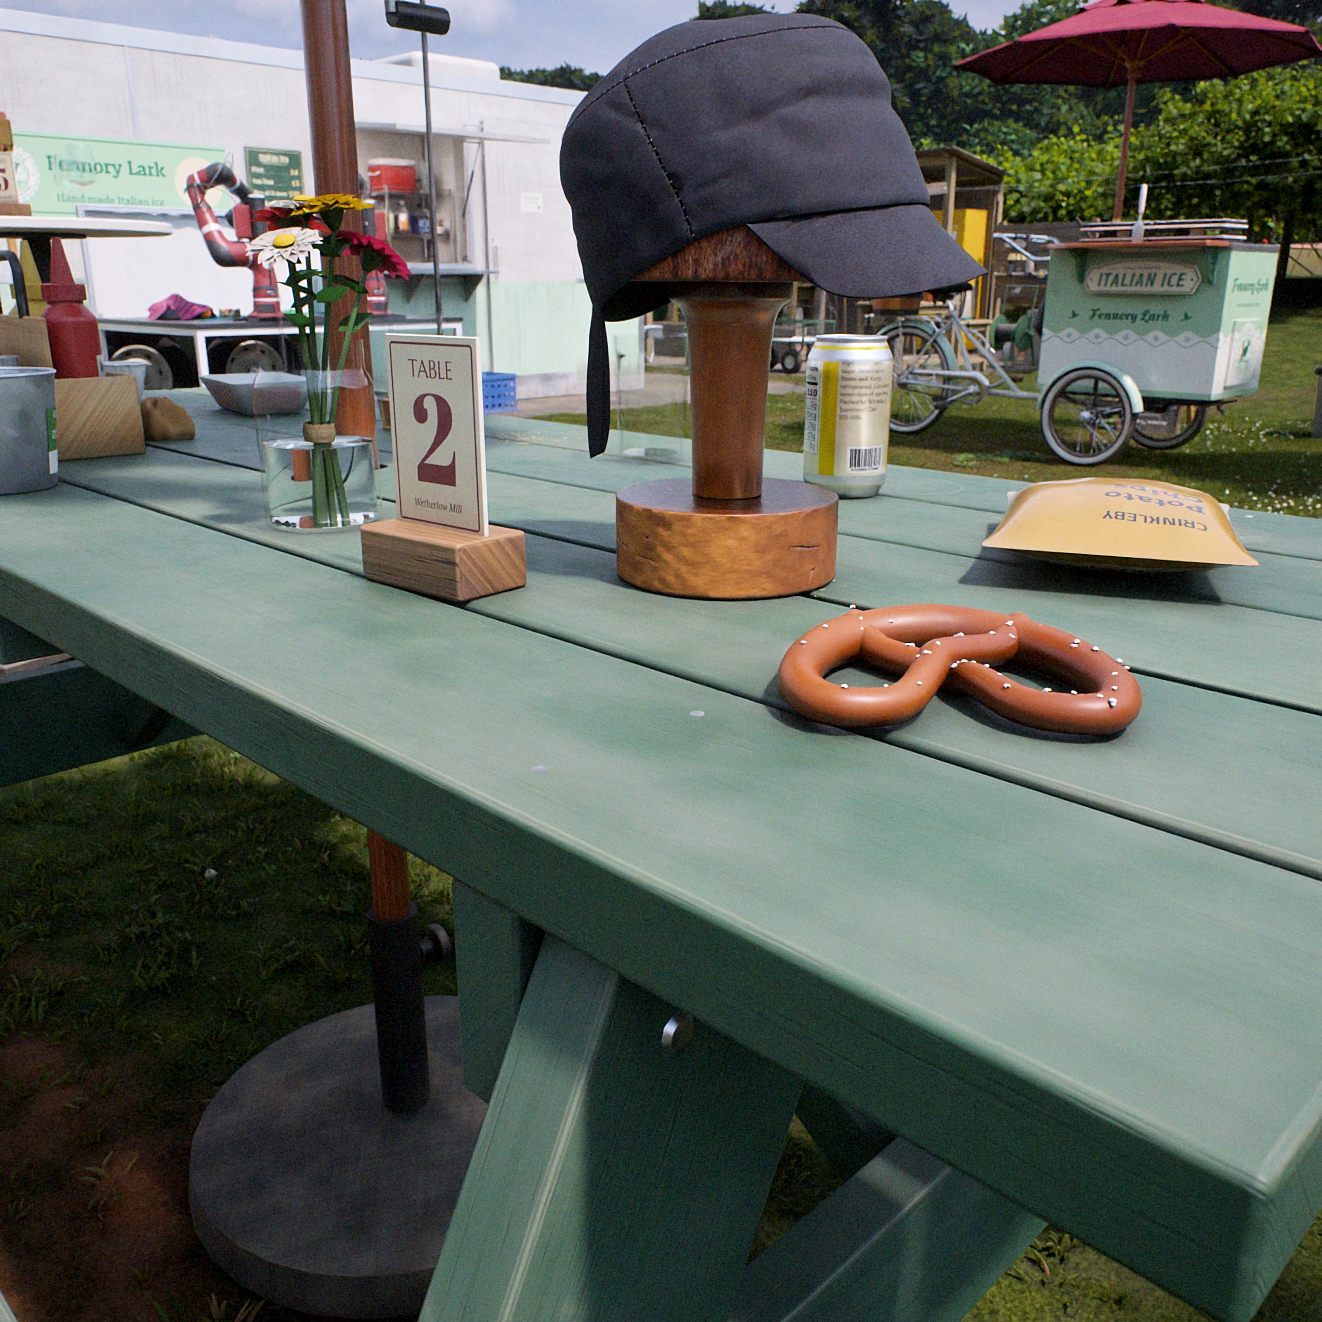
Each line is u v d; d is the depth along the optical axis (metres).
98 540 0.776
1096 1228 0.253
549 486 0.981
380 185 10.299
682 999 0.337
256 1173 1.204
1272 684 0.501
